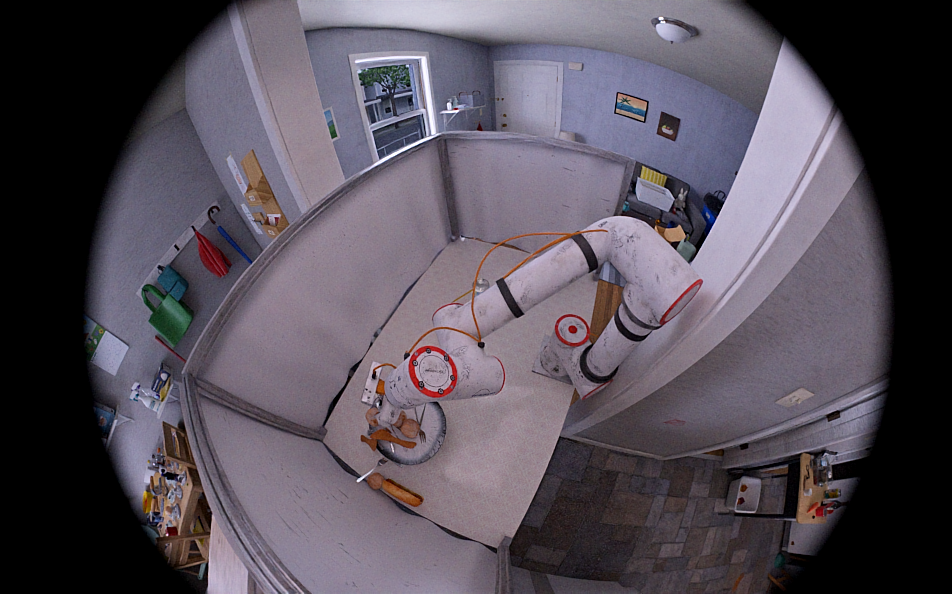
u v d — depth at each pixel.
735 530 0.520
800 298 0.127
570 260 0.403
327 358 0.752
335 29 0.426
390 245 0.912
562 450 1.303
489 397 0.828
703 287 0.301
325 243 0.597
